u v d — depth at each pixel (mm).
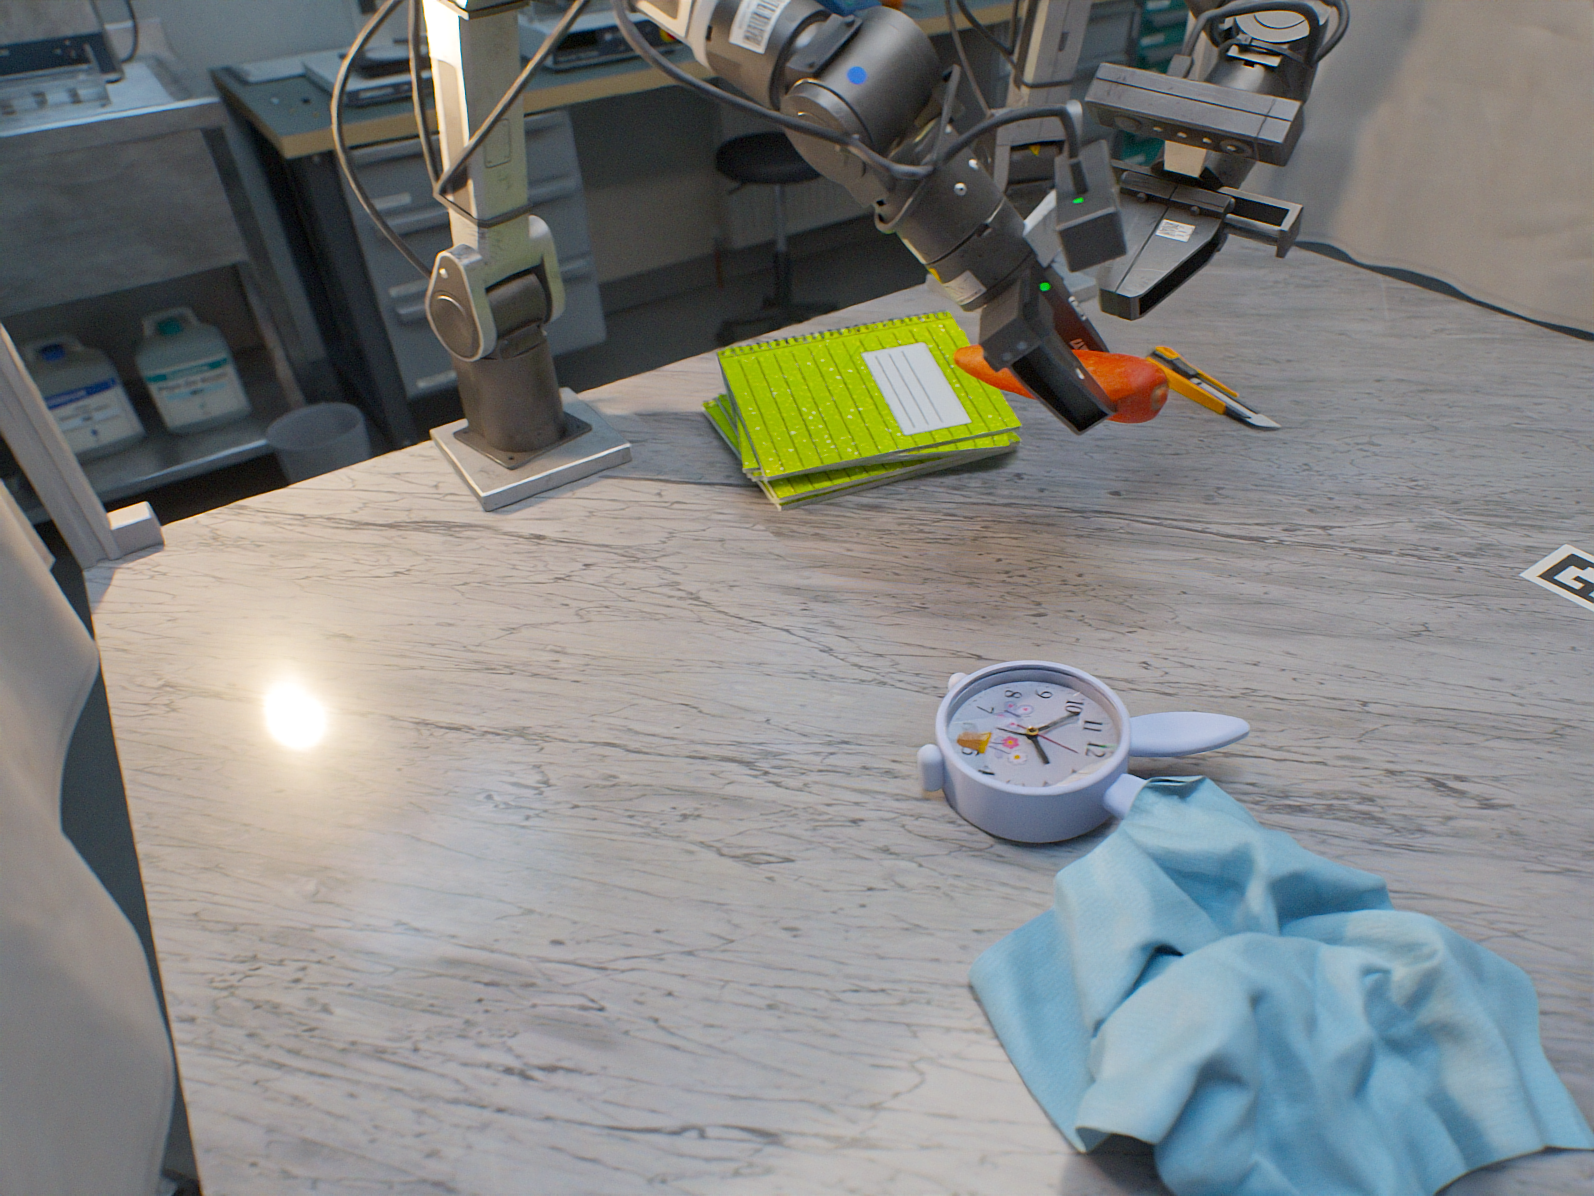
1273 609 721
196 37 2382
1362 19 1097
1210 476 855
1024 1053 475
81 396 2232
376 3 2195
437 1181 448
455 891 564
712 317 3257
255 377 2598
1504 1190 429
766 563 785
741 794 610
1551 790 589
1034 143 1046
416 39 686
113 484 2220
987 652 698
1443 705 644
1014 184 1058
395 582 785
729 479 880
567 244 2361
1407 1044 436
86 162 1896
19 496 2196
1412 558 760
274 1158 458
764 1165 448
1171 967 443
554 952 533
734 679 687
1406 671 669
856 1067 480
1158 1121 400
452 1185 446
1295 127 588
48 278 1953
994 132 1023
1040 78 981
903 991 509
